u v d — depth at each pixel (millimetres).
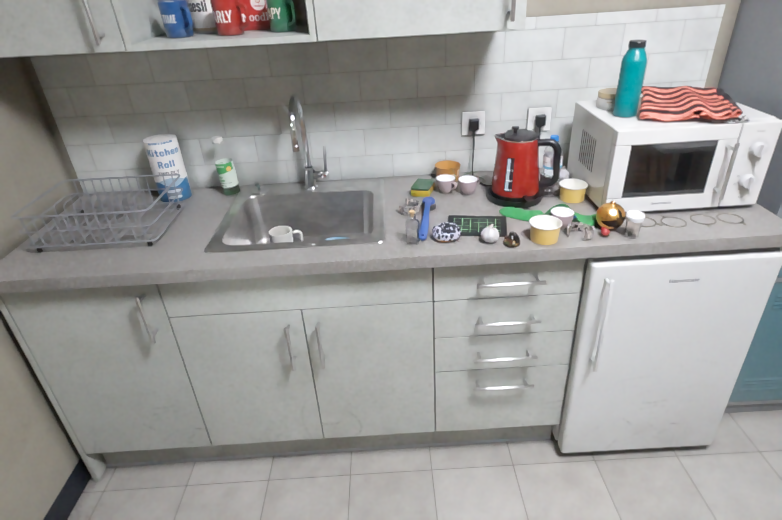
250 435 1796
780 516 1651
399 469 1866
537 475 1817
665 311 1527
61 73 1711
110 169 1883
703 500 1709
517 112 1826
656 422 1772
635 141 1429
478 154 1900
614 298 1497
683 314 1535
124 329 1544
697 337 1583
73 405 1694
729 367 1651
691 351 1611
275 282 1477
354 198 1846
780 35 1517
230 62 1710
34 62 1692
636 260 1447
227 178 1811
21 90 1677
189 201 1823
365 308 1535
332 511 1737
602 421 1761
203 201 1816
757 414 2007
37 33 1354
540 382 1713
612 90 1611
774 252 1448
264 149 1864
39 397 1673
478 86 1776
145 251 1507
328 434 1807
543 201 1673
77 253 1517
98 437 1774
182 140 1837
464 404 1754
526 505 1721
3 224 1563
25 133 1682
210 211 1737
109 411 1713
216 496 1810
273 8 1429
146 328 1491
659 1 1666
